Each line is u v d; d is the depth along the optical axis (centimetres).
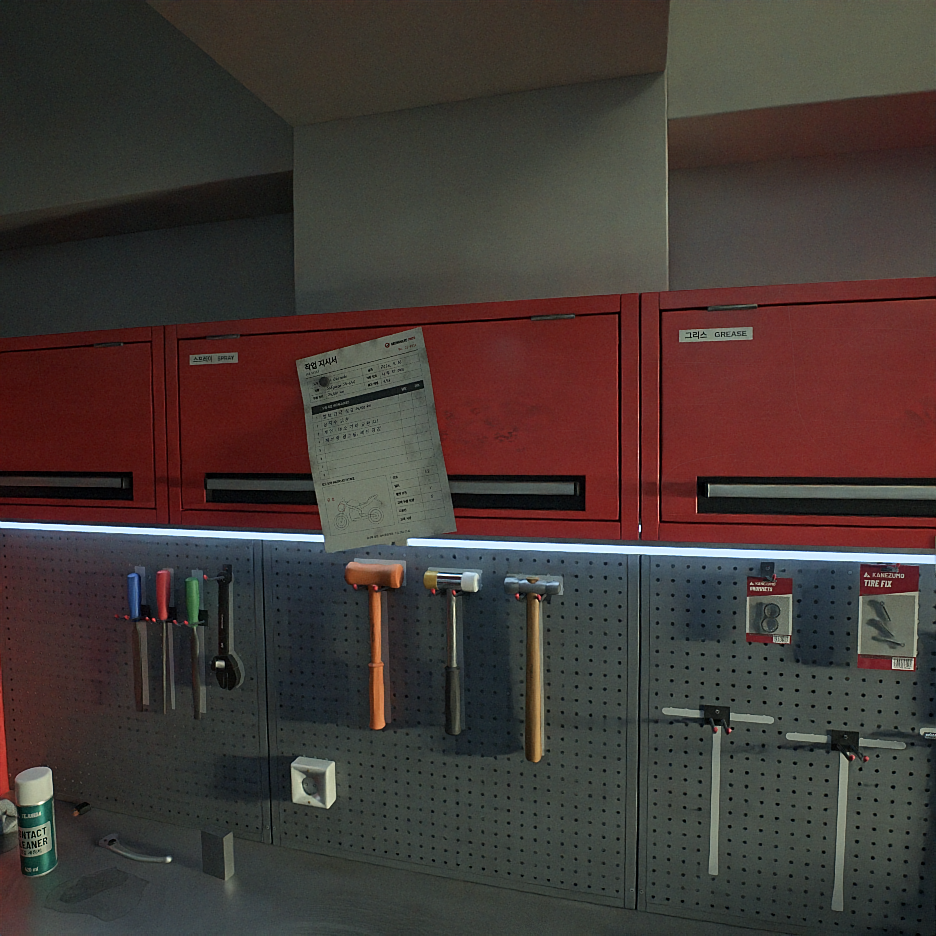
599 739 114.6
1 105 124.5
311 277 105.4
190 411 103.3
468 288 98.4
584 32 80.4
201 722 137.4
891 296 76.1
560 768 116.7
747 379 80.9
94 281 143.0
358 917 113.4
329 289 104.6
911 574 98.3
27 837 122.1
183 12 75.1
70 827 139.4
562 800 116.9
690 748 110.4
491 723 119.9
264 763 133.6
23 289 148.8
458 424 91.3
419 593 122.7
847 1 84.6
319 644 128.9
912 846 101.6
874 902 103.4
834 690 103.9
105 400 107.8
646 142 90.6
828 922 105.4
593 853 115.8
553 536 88.4
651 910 113.3
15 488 116.4
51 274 146.3
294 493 100.8
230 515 102.0
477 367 90.2
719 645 108.5
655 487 84.5
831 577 103.4
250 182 112.9
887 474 77.1
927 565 99.6
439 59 86.2
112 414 107.5
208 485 101.7
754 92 88.3
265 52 83.8
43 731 149.9
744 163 106.3
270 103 97.1
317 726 129.8
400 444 92.0
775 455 80.4
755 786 107.8
